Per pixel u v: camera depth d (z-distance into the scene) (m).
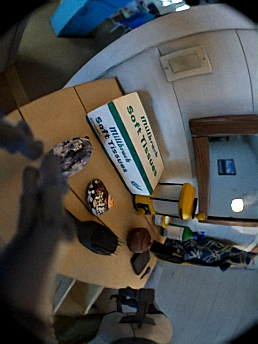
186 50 0.171
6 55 0.299
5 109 0.586
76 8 0.402
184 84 0.238
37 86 0.785
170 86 0.258
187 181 0.446
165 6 1.685
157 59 0.220
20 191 0.132
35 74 0.724
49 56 0.767
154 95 0.295
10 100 0.603
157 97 0.295
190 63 0.188
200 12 0.078
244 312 0.375
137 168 0.257
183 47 0.171
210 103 0.238
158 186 0.351
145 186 0.287
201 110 0.262
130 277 0.355
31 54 0.591
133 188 0.317
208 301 0.715
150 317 0.086
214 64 0.168
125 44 0.202
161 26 0.140
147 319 0.079
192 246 0.577
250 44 0.082
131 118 0.232
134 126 0.240
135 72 0.267
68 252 0.190
